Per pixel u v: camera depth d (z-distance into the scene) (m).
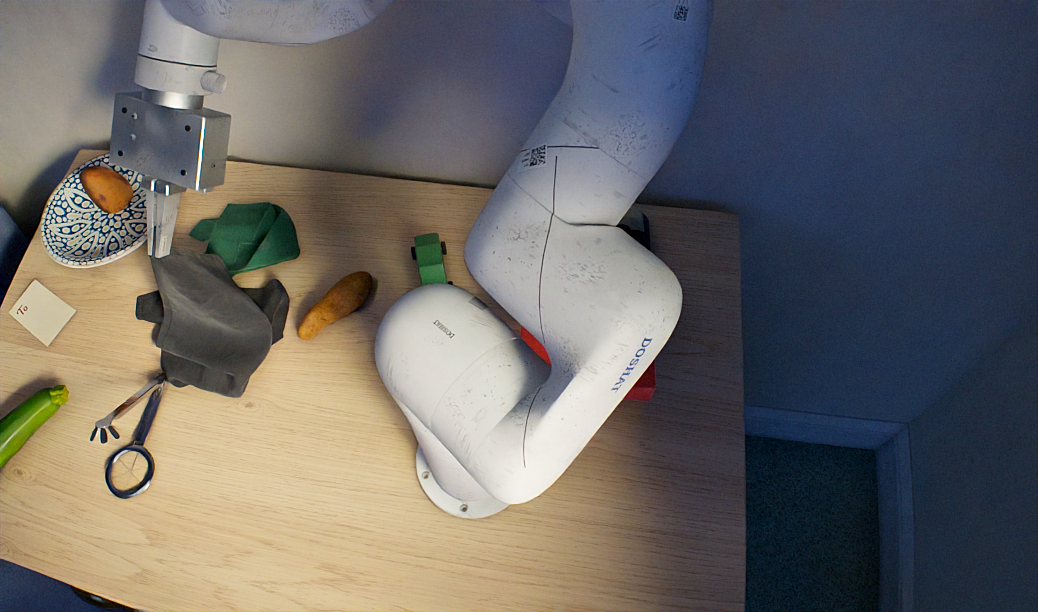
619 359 0.407
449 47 0.764
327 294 0.820
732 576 0.673
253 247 0.876
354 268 0.871
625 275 0.408
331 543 0.700
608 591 0.670
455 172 0.952
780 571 1.445
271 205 0.899
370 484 0.730
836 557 1.452
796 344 1.229
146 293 0.860
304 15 0.616
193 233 0.902
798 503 1.518
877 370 1.269
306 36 0.638
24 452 0.750
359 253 0.883
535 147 0.436
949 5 0.601
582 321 0.408
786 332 1.198
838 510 1.506
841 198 0.878
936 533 1.237
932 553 1.234
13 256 1.088
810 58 0.701
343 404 0.777
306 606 0.668
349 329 0.826
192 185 0.647
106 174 0.889
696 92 0.414
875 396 1.367
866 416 1.458
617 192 0.429
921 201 0.855
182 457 0.749
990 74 0.657
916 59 0.671
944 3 0.601
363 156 0.953
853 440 1.540
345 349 0.813
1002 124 0.711
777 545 1.473
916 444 1.403
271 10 0.578
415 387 0.468
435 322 0.471
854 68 0.700
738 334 0.810
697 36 0.388
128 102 0.638
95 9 0.775
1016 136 0.720
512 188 0.442
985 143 0.744
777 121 0.784
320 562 0.690
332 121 0.900
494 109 0.836
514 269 0.433
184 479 0.736
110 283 0.869
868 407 1.417
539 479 0.446
